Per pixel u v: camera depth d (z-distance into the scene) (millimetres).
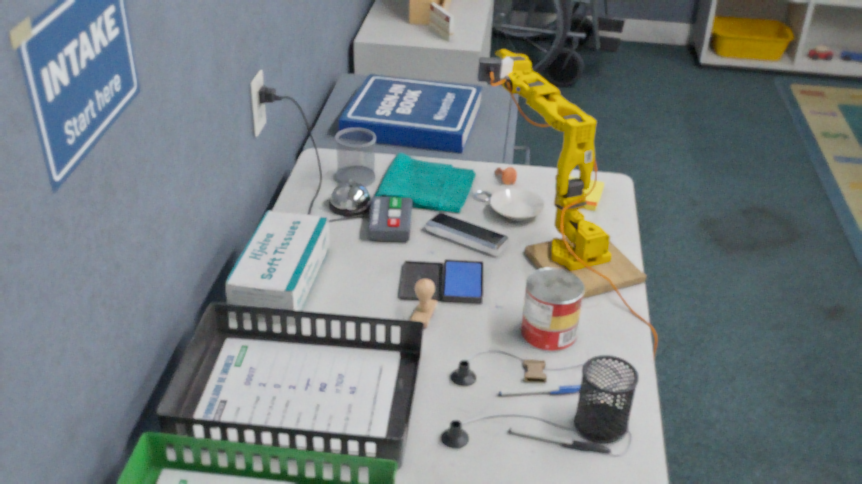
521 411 1371
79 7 1043
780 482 2236
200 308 1565
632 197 1901
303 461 1215
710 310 2804
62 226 1054
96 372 1179
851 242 3134
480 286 1607
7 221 936
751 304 2835
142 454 1219
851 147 3728
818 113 3988
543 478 1263
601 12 4594
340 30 2514
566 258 1648
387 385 1397
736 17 4470
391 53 2625
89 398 1165
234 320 1529
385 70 2656
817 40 4516
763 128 3860
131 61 1196
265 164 1889
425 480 1254
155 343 1374
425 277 1641
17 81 930
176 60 1353
